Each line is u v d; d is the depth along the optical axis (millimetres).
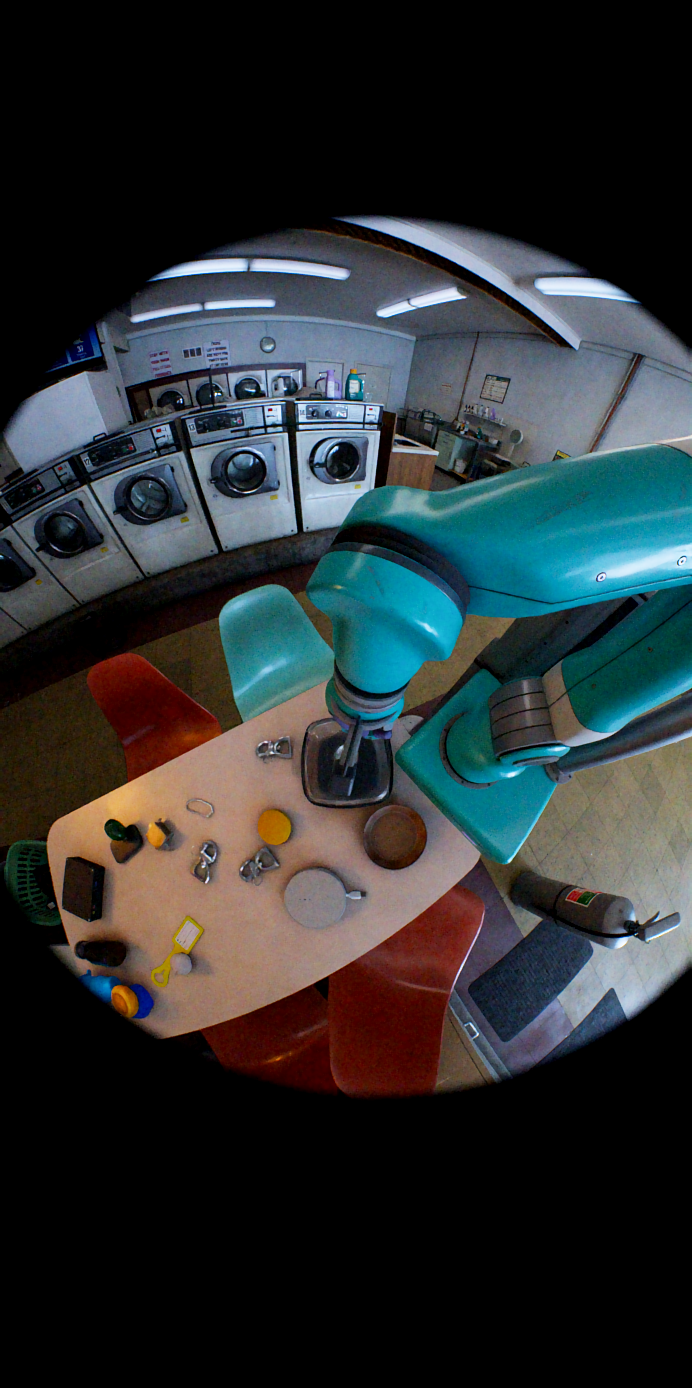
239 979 247
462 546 75
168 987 191
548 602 79
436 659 114
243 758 521
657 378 1000
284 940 317
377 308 2134
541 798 365
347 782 160
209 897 337
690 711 166
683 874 806
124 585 1383
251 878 380
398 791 529
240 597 707
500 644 460
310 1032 293
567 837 1056
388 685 142
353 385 1247
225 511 1457
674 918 279
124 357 1615
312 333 2832
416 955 485
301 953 306
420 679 1557
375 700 161
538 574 69
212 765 498
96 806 366
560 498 57
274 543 1817
